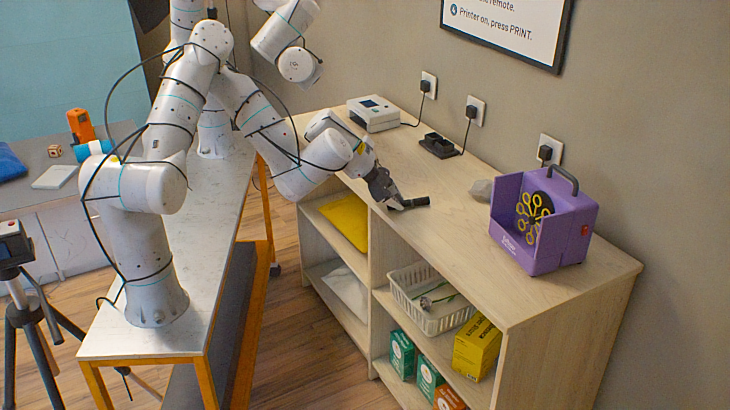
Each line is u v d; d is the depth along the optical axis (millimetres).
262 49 1590
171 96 1270
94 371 1343
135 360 1322
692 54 1188
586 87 1452
